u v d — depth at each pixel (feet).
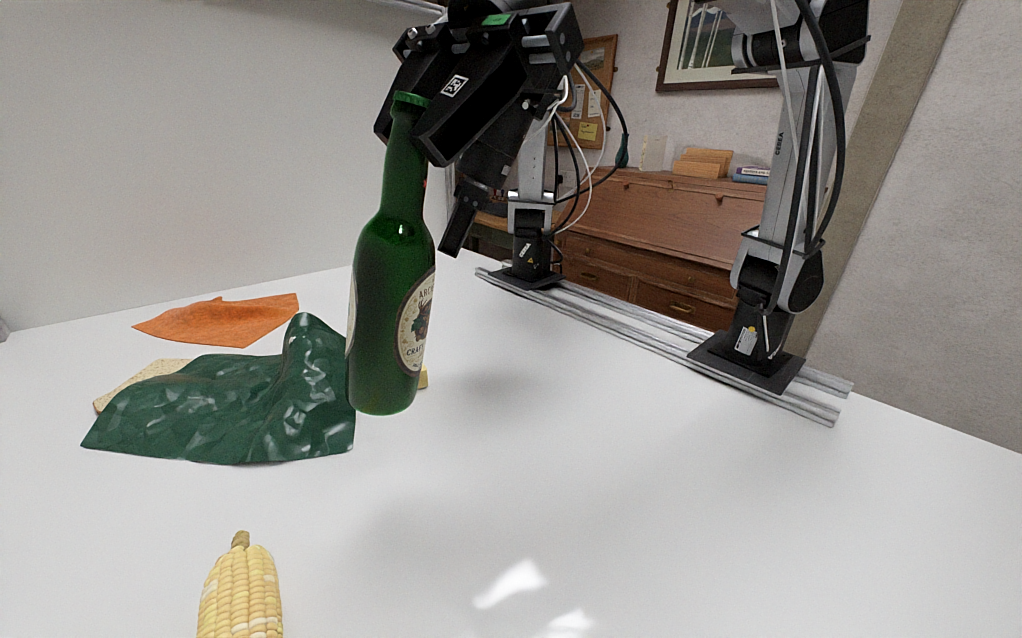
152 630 0.900
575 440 1.495
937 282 3.550
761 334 1.738
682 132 5.809
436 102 0.749
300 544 1.094
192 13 2.124
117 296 2.318
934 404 3.809
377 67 2.845
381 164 3.112
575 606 0.975
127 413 1.442
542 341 2.181
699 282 4.731
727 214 4.655
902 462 1.449
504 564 1.063
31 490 1.221
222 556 0.944
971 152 3.192
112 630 0.898
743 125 5.232
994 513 1.262
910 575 1.073
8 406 1.561
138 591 0.973
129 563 1.033
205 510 1.179
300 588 0.991
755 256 1.732
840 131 1.083
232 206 2.545
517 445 1.462
